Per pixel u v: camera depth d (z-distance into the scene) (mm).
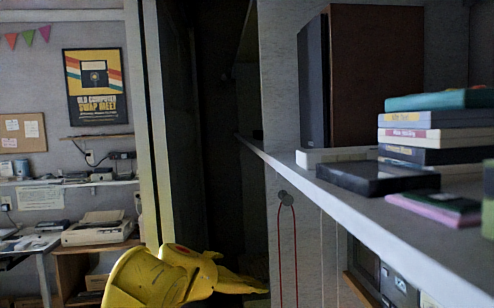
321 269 698
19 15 2495
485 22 669
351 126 517
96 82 2640
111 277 492
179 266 517
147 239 791
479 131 300
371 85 516
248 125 1548
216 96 2036
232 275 684
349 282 689
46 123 2633
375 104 521
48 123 2636
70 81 2612
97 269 2592
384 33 511
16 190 2659
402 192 247
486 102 287
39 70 2579
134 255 516
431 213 205
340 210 260
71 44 2588
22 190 2666
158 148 769
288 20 656
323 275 734
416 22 519
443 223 197
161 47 773
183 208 1028
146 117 757
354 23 499
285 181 696
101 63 2628
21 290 2766
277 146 685
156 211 798
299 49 606
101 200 2766
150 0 727
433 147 302
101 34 2609
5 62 2539
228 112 2058
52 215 2726
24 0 2291
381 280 567
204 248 1827
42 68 2580
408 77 528
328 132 536
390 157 372
